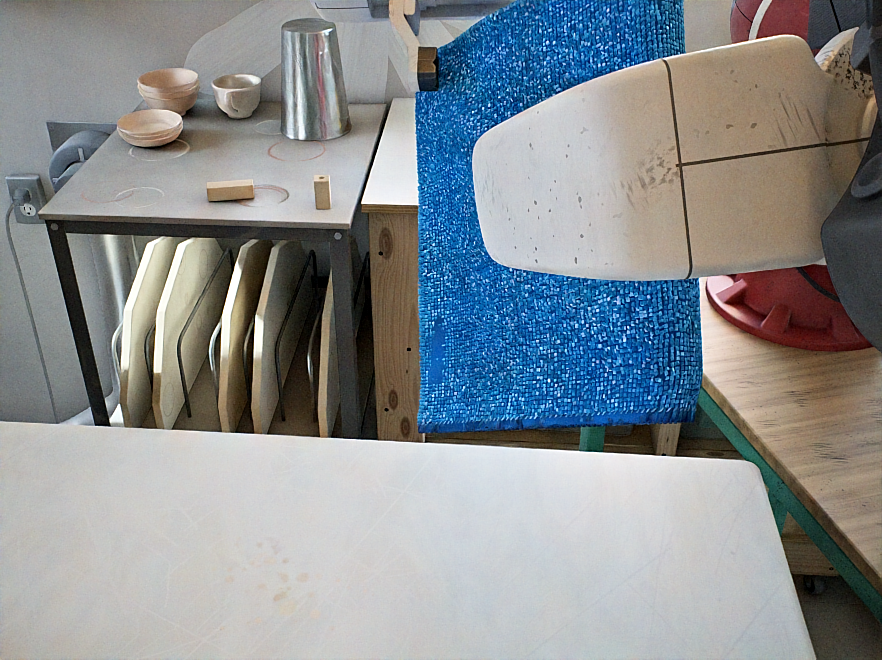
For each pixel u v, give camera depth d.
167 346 1.833
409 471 0.811
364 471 0.811
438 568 0.721
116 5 1.967
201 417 1.907
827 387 0.959
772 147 0.237
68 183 1.698
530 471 0.811
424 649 0.660
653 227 0.230
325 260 2.252
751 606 0.692
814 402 0.938
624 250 0.233
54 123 2.109
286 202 1.636
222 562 0.726
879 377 0.973
